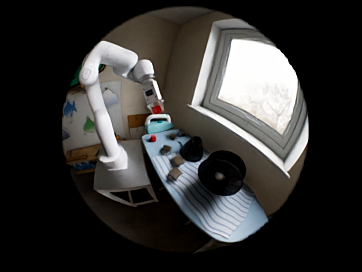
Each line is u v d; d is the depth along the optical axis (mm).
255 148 296
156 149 441
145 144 450
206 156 482
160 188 872
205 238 262
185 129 791
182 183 299
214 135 541
